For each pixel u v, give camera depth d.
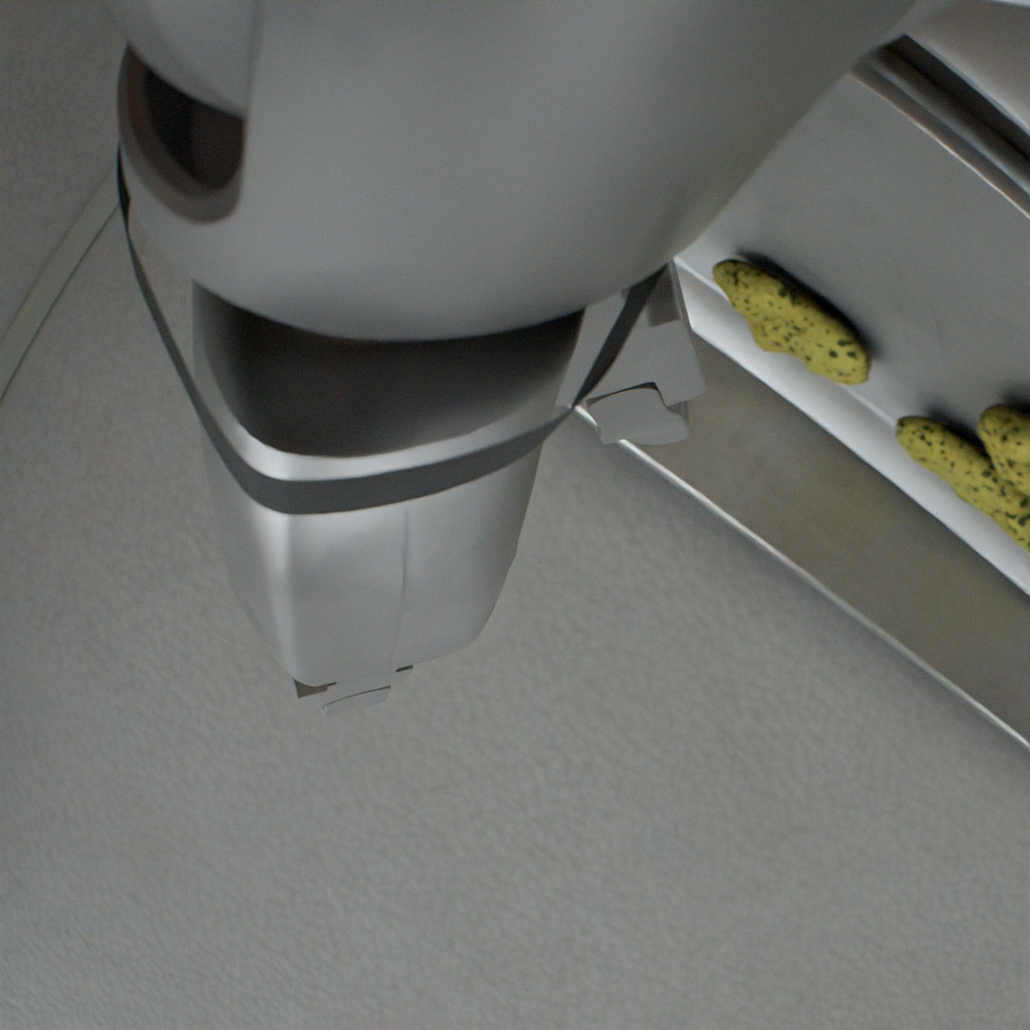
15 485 0.429
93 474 0.452
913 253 0.337
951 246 0.314
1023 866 0.695
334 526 0.082
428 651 0.123
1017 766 0.677
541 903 0.595
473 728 0.563
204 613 0.496
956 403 0.458
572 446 0.549
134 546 0.471
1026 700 0.639
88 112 0.381
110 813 0.492
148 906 0.510
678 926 0.625
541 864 0.591
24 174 0.373
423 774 0.558
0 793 0.458
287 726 0.526
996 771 0.673
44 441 0.432
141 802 0.499
